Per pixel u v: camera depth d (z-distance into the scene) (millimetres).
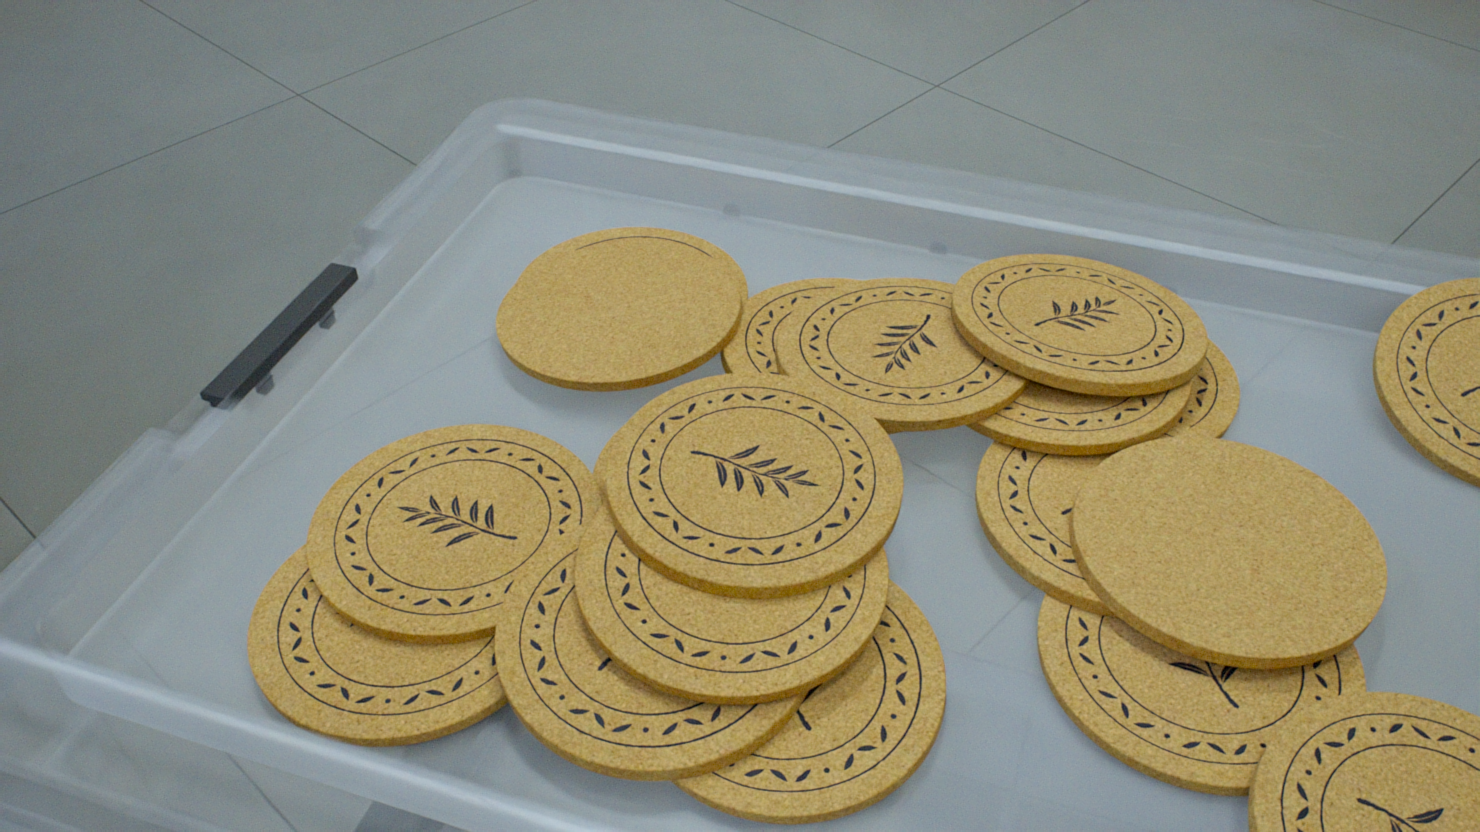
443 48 1386
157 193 1173
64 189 1178
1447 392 494
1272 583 421
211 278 1076
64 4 1469
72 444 926
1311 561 428
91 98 1305
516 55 1373
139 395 966
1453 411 489
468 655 413
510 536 444
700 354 507
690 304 534
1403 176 1190
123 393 967
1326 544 433
